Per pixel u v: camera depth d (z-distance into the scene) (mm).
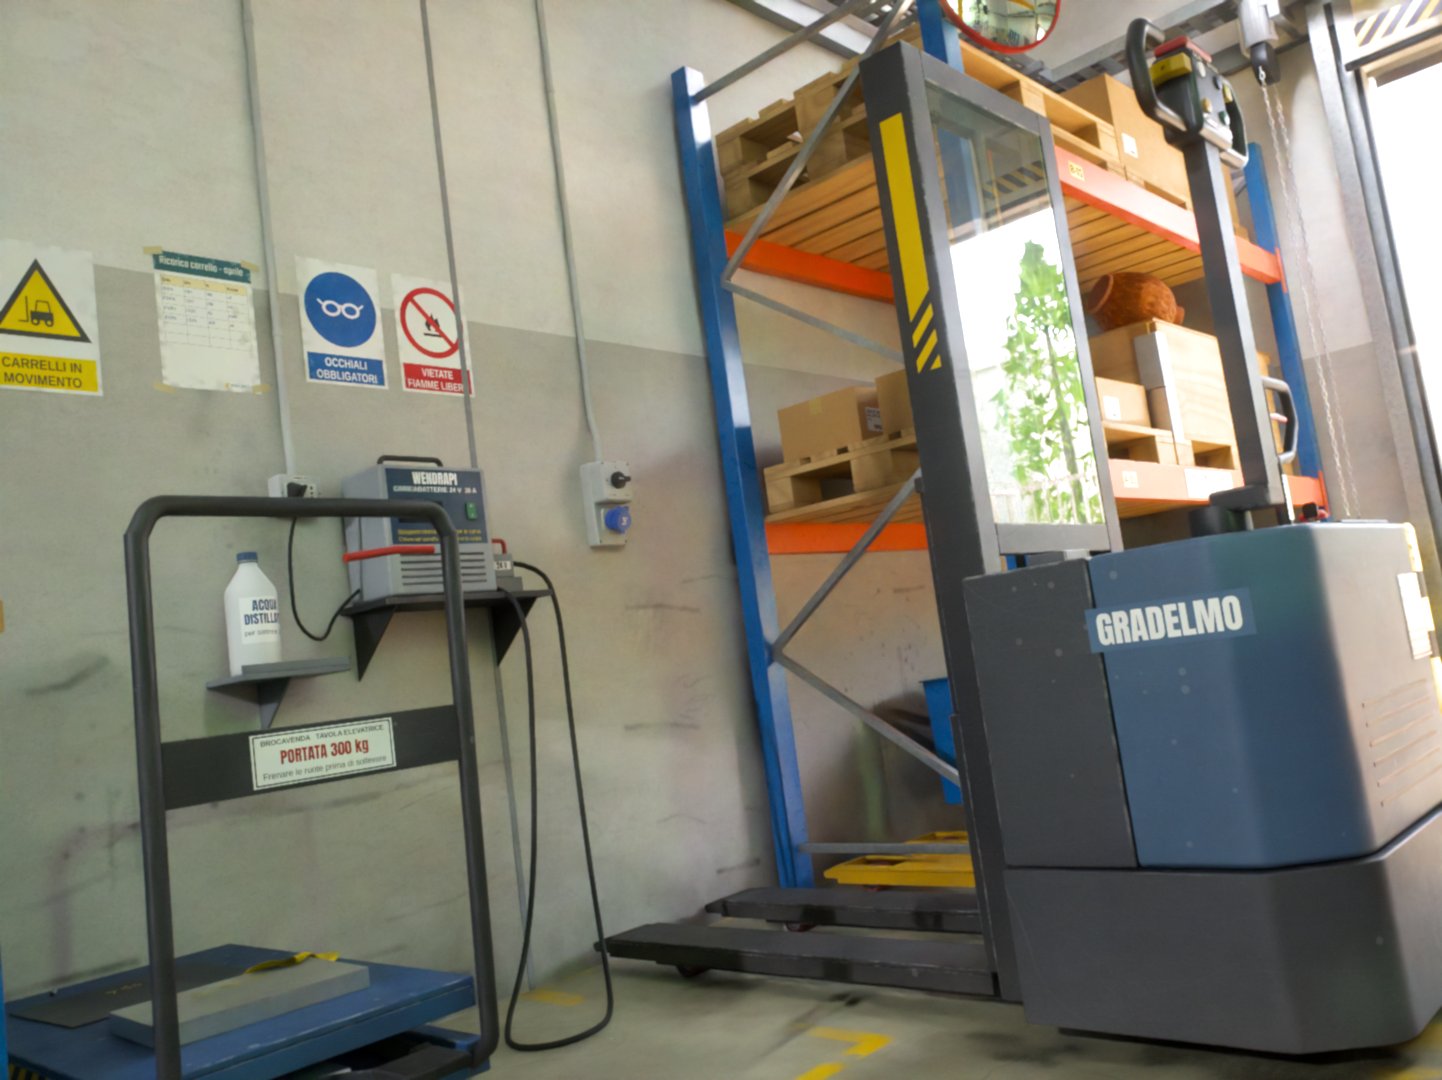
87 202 2395
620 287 3477
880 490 3347
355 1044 1599
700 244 3681
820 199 3605
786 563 3813
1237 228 4884
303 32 2837
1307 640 1752
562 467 3193
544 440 3163
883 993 2417
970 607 2051
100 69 2462
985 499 2180
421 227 2991
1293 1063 1772
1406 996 1694
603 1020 2448
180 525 2419
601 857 3059
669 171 3729
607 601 3227
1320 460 4858
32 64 2364
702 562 3528
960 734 2182
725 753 3458
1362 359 4856
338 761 1554
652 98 3730
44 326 2293
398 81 3018
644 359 3498
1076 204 3944
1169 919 1807
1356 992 1686
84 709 2228
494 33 3288
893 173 2260
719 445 3675
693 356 3659
